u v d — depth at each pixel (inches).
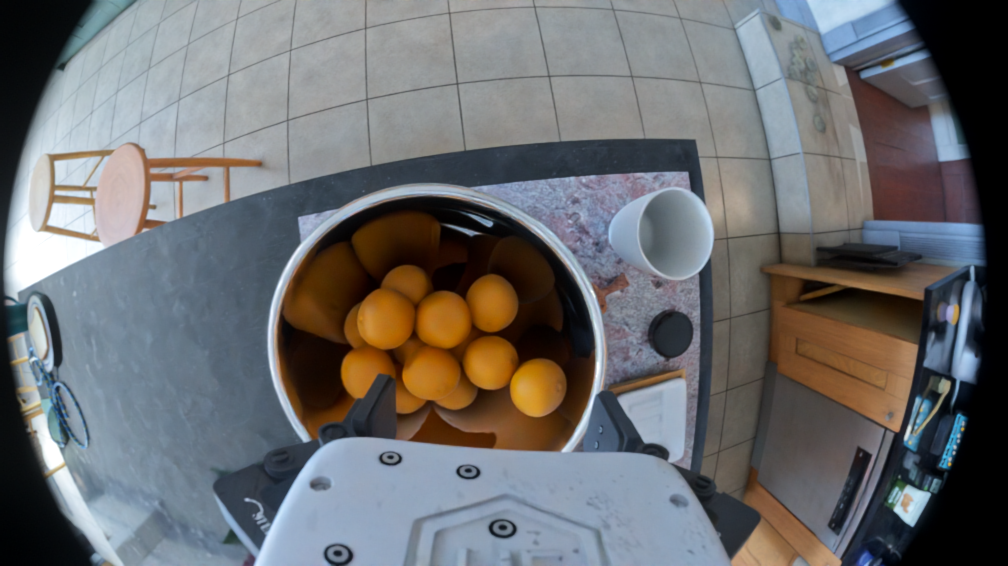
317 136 48.74
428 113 49.24
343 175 15.37
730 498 3.69
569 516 2.69
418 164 15.48
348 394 14.09
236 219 15.28
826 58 41.33
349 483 2.83
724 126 51.07
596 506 2.80
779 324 52.42
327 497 2.60
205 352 15.91
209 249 15.35
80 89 41.39
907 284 24.35
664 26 48.71
